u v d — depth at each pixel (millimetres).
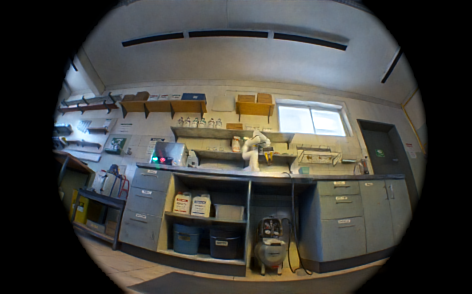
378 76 2452
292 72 2737
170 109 2619
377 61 2202
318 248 1207
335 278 839
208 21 2059
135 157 2225
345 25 1847
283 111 2842
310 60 2485
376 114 2741
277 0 1735
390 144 2634
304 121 2735
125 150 2289
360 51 2143
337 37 2046
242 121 2569
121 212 1261
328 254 1107
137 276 655
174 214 1310
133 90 3018
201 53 2533
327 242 1161
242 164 2194
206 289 701
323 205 1329
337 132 2629
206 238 1701
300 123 2711
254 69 2761
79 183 1959
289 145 2347
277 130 2487
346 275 855
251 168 1572
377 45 1956
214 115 2630
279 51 2422
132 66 2700
